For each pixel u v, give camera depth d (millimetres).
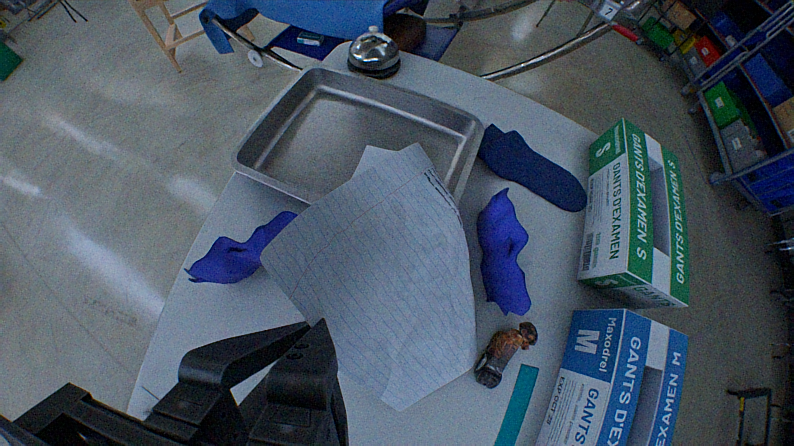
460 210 274
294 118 288
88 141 1024
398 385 194
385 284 177
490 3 1774
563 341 240
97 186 947
